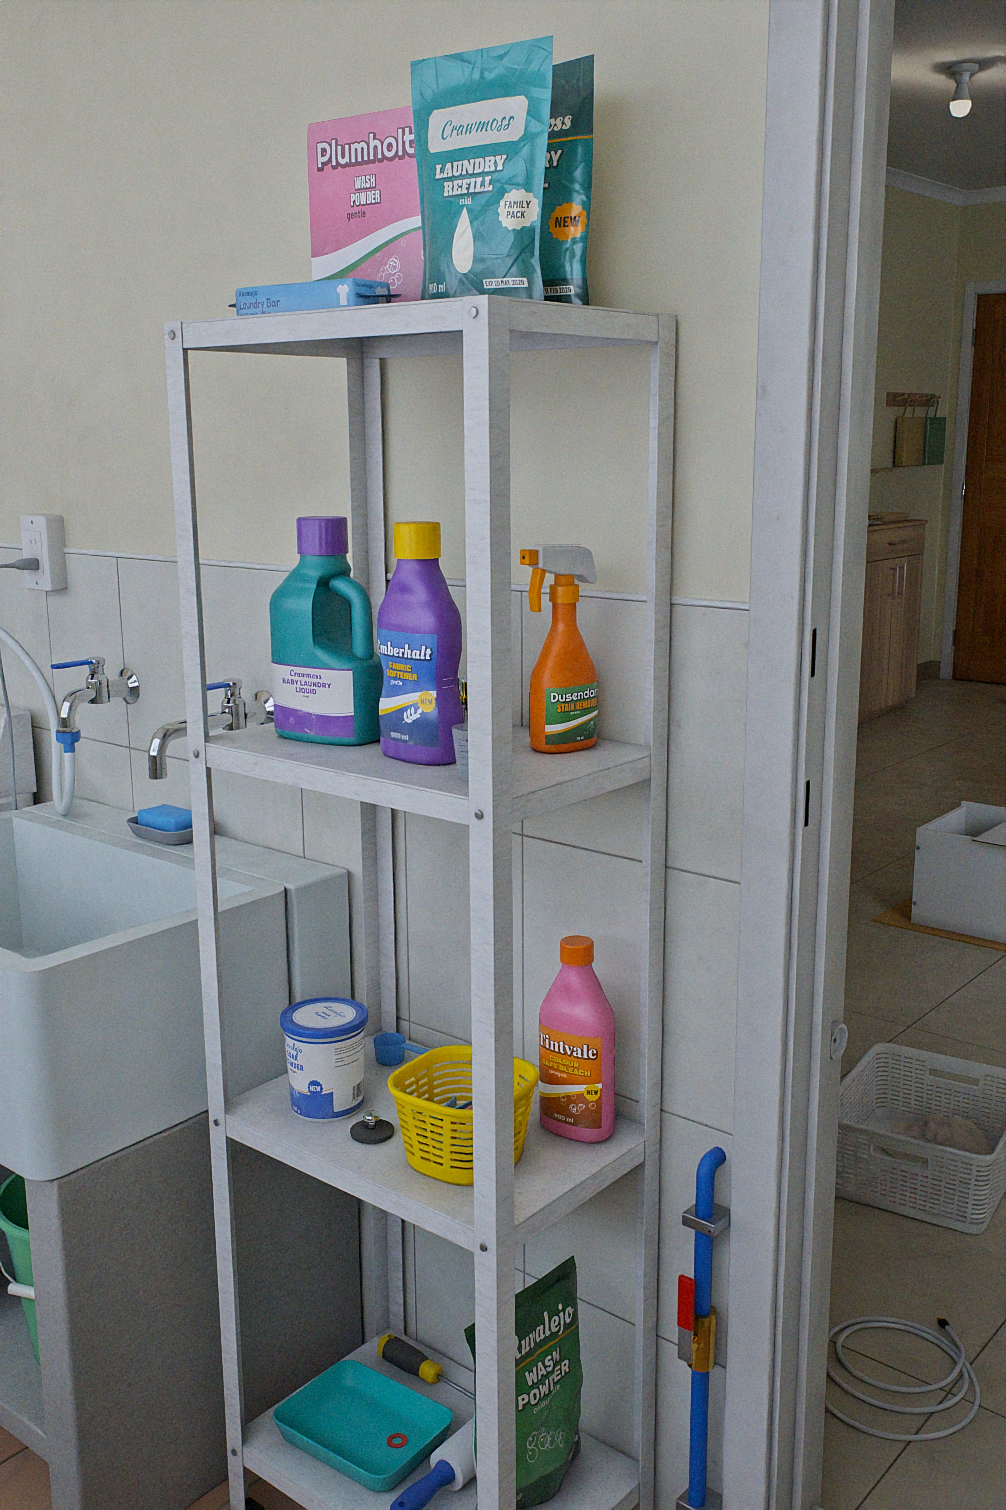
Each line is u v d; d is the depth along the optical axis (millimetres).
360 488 1781
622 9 1454
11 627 2393
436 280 1408
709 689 1527
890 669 6906
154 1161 1747
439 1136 1530
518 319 1278
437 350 1673
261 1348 1937
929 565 7891
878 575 6661
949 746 6338
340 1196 2019
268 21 1774
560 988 1618
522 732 1656
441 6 1600
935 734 6588
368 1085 1785
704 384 1469
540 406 1608
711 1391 1698
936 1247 2457
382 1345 1968
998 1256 2430
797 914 1508
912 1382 2111
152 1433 1806
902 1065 2882
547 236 1436
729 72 1391
